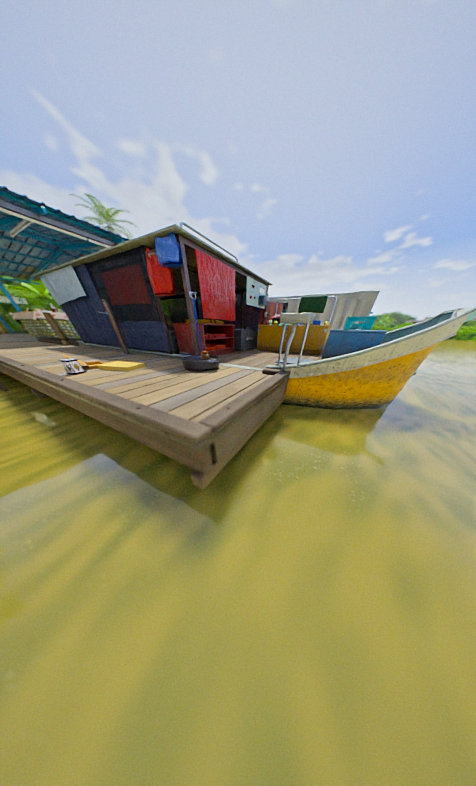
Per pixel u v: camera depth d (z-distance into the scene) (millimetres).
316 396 1602
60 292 2376
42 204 2672
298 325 2389
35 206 2677
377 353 1270
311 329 2341
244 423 828
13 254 4812
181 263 1353
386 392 1565
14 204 2742
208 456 610
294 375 1479
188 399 874
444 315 1460
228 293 1885
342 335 1487
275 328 2564
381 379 1463
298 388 1584
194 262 1807
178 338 2106
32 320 3954
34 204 2676
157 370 1439
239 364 1738
